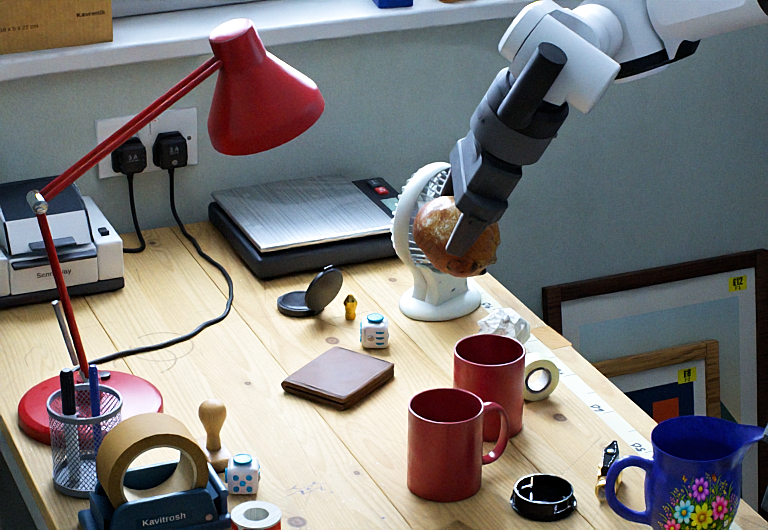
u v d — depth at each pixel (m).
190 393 2.240
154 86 2.626
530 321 2.422
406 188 2.376
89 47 2.544
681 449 1.962
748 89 3.021
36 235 2.433
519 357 2.153
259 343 2.361
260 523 1.923
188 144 2.671
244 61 2.063
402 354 2.337
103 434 1.997
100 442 2.022
